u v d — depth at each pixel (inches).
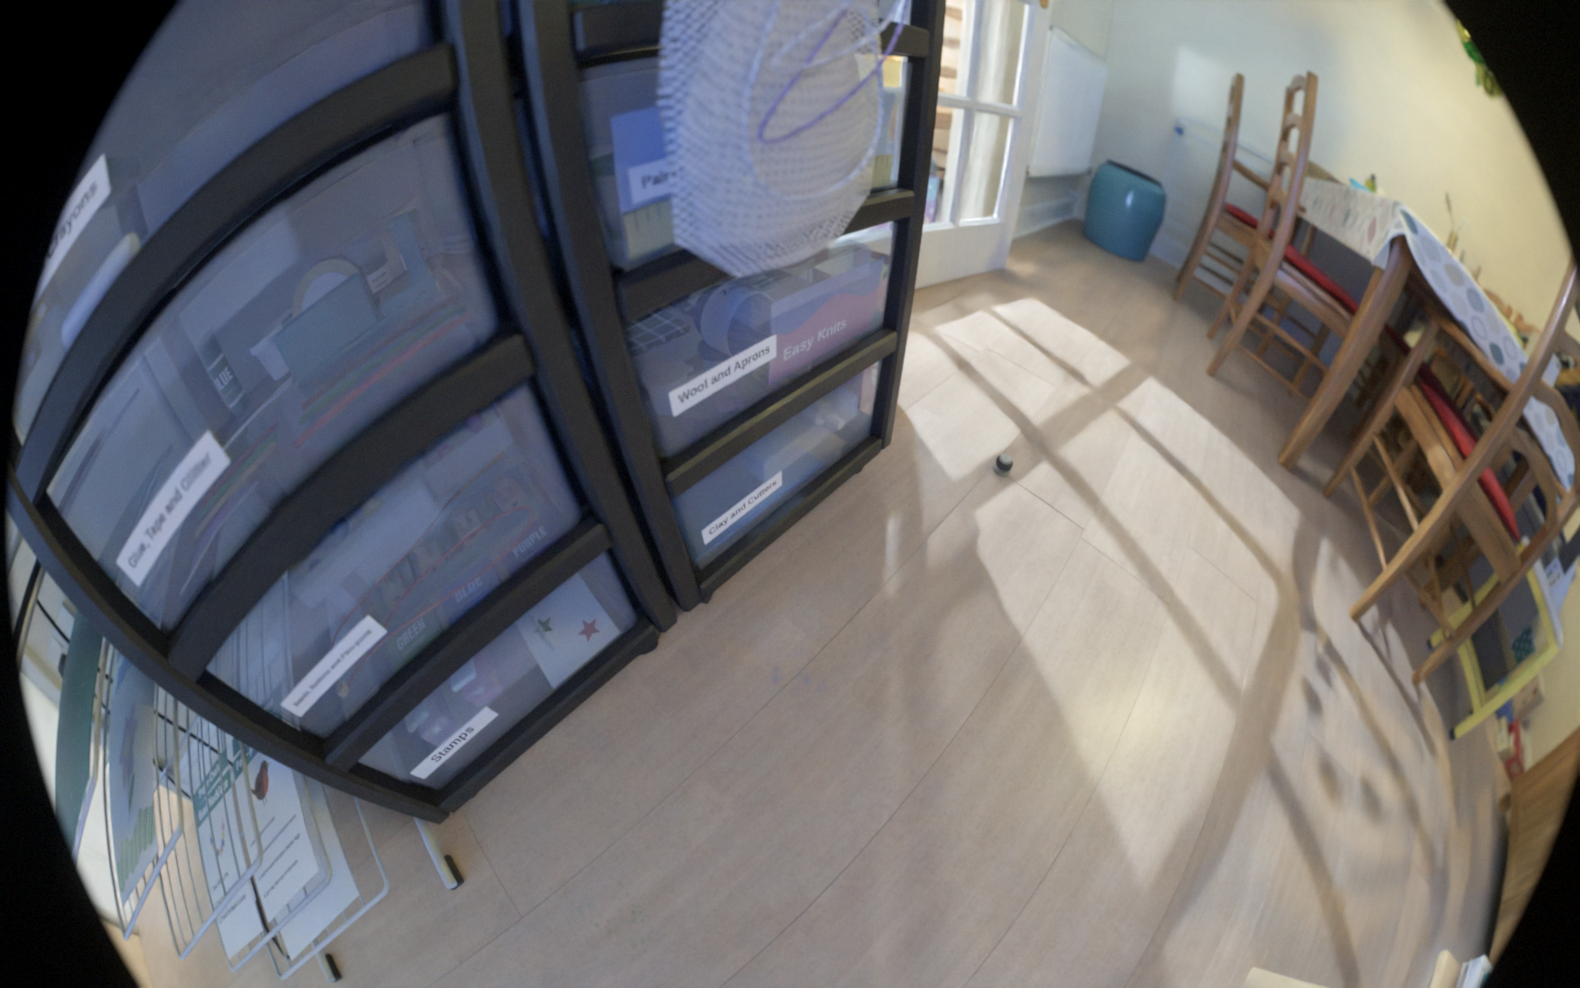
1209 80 39.78
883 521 27.74
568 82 6.20
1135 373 39.96
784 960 14.05
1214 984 9.88
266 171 2.52
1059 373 38.50
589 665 18.57
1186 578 25.11
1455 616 14.07
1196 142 50.62
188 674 3.70
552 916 14.17
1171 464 31.80
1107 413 35.29
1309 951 8.29
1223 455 33.09
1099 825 16.81
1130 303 51.71
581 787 18.10
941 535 27.16
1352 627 21.27
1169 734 19.10
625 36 6.22
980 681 21.73
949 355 39.06
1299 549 26.44
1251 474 31.79
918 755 19.61
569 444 12.05
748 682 21.74
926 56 12.15
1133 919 13.58
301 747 7.66
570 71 6.05
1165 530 27.57
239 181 2.10
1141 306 51.71
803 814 18.03
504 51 4.85
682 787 18.55
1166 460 32.06
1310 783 15.18
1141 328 47.04
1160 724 19.52
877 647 22.93
